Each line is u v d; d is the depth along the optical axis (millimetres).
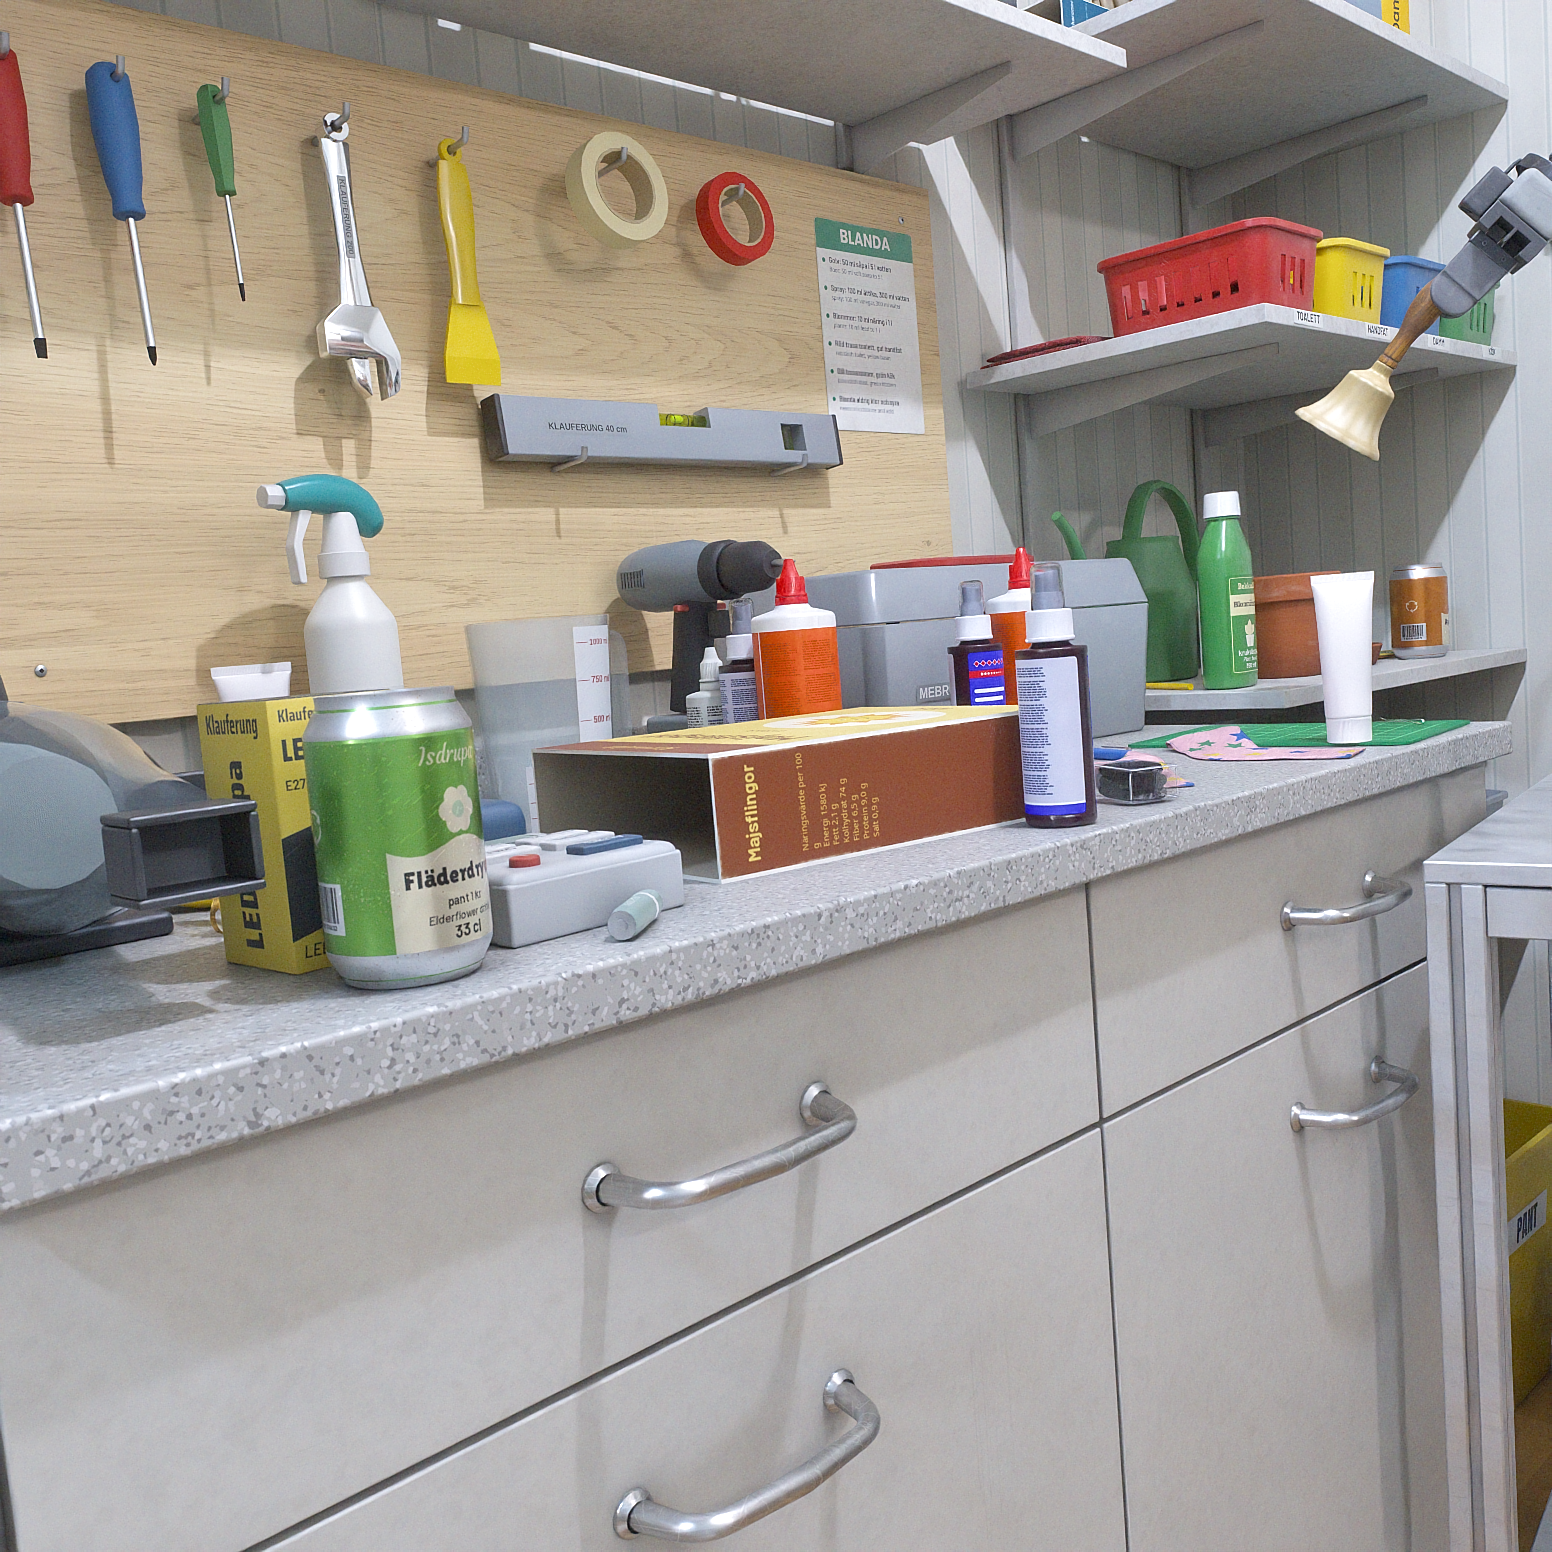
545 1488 598
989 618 1115
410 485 1159
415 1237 555
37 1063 500
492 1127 578
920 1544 760
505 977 574
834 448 1446
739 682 1083
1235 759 1115
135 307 1012
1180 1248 932
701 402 1366
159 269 1022
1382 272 1588
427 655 1171
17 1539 461
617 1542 624
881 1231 746
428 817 560
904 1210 748
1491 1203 1052
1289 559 2084
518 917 628
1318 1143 1060
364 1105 540
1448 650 1940
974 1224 788
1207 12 1450
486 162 1203
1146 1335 906
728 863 752
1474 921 1036
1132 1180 893
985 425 1704
